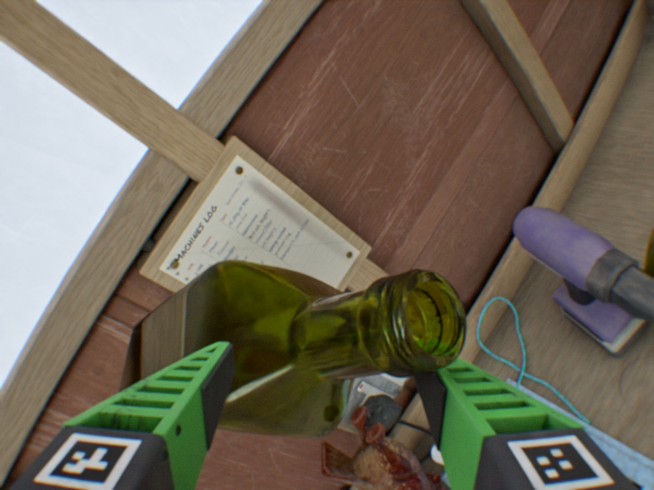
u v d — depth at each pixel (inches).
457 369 4.97
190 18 18.62
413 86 23.50
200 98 16.89
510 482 2.78
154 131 16.21
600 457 2.89
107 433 3.26
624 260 15.29
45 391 16.51
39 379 16.28
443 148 25.69
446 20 23.48
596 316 21.59
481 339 28.75
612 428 20.41
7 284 17.52
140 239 17.13
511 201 30.14
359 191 23.48
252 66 17.57
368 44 21.48
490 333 29.17
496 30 23.87
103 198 18.84
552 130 29.03
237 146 17.97
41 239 17.89
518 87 27.33
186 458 3.82
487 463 3.17
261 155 20.26
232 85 17.38
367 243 24.63
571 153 28.94
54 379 16.61
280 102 20.04
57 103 16.87
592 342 23.72
